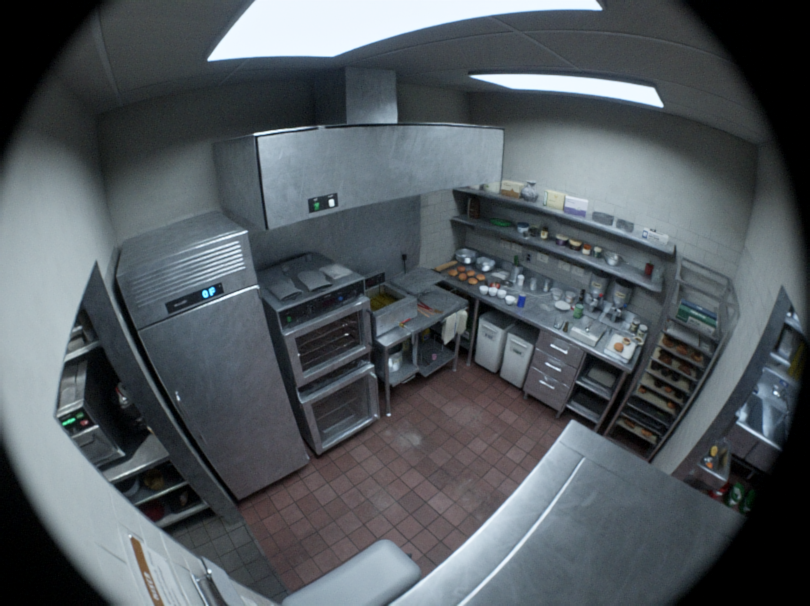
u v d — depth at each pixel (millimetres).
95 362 1526
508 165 3051
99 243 1040
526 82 1778
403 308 2663
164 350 1330
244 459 1890
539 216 3002
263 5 540
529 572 277
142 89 1078
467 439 2688
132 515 414
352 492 2257
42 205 432
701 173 1628
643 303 2407
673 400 1769
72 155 704
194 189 1782
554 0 480
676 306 1819
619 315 2472
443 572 293
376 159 1583
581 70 1227
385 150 1595
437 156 1845
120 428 1511
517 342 2903
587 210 2584
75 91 629
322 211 1503
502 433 2715
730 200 1486
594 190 2460
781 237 716
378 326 2547
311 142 1323
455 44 1143
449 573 292
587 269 2779
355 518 2057
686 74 681
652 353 1922
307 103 2042
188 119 1565
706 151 1519
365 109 1839
